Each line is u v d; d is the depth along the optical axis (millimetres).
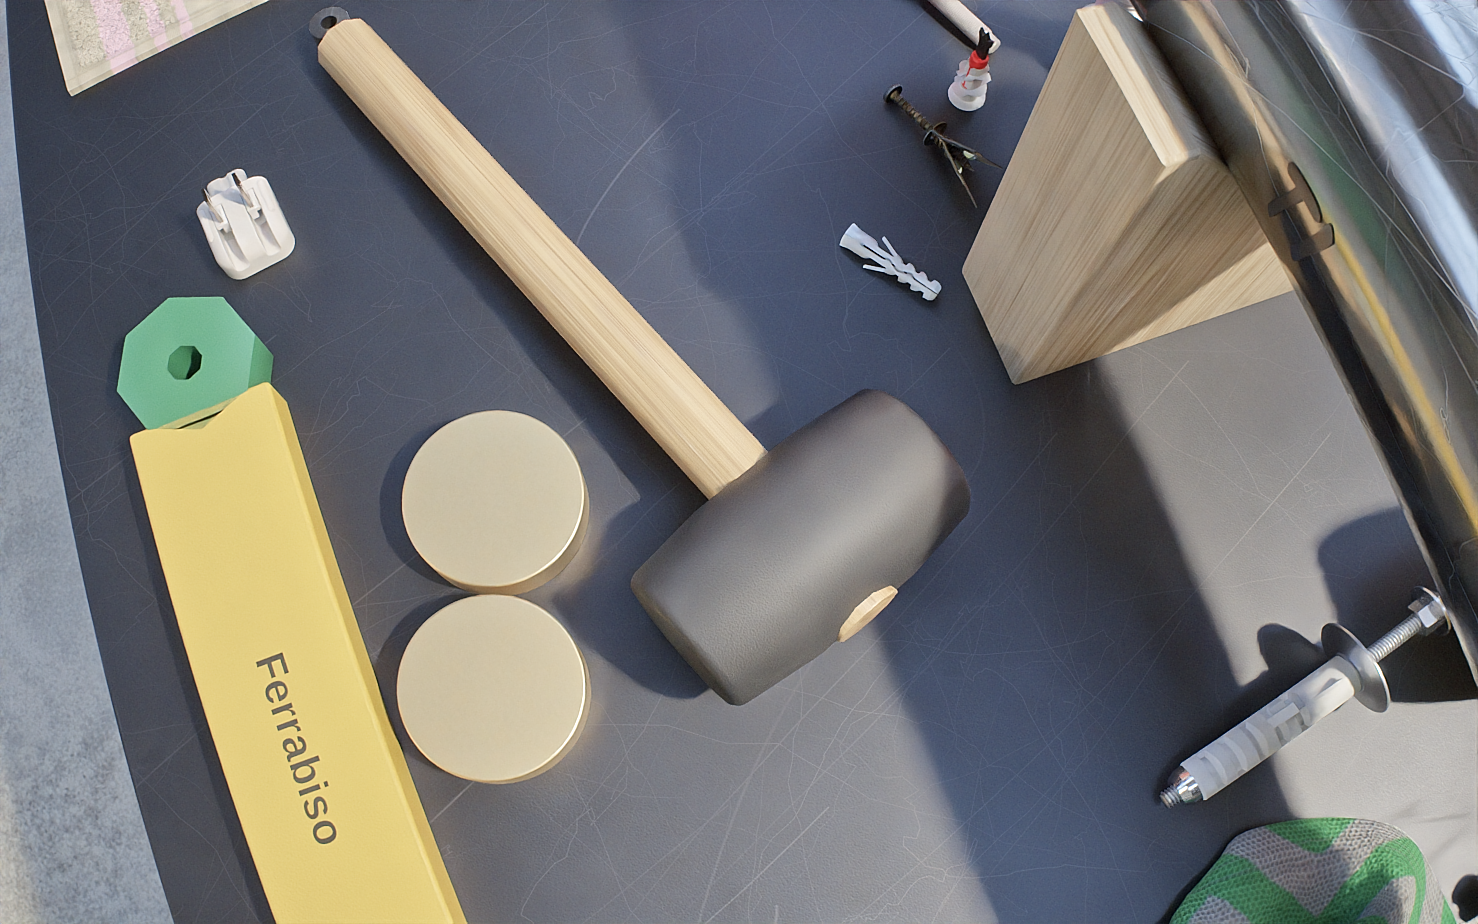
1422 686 415
